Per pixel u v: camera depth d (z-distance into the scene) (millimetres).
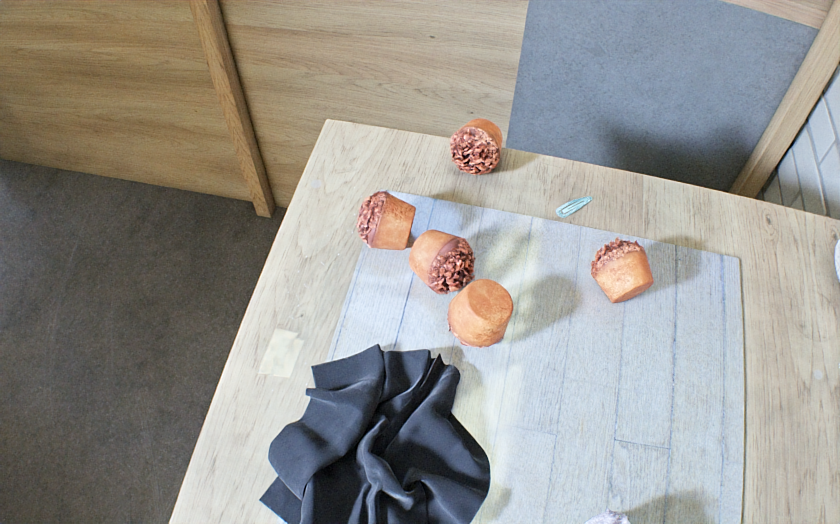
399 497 488
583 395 557
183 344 1544
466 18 1097
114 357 1520
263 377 570
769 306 607
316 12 1157
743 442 528
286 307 610
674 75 1084
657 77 1099
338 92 1335
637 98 1155
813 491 500
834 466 511
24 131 1727
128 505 1318
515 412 550
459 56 1178
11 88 1550
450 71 1216
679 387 559
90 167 1822
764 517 491
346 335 591
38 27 1320
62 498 1316
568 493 509
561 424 543
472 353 581
